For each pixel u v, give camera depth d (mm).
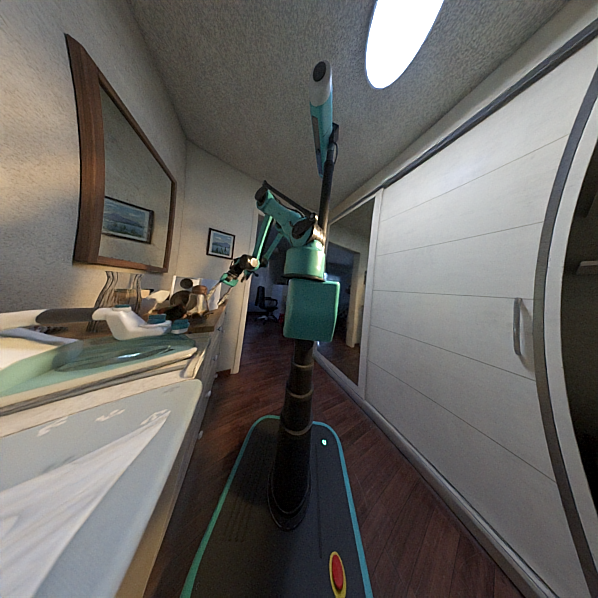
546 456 628
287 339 2604
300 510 545
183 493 736
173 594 576
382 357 1122
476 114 854
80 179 553
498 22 750
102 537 140
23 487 168
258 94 940
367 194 1406
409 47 728
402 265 1061
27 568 133
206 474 785
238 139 1196
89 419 222
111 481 162
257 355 1914
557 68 732
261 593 449
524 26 767
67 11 585
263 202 589
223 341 1446
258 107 993
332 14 718
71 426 216
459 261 813
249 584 455
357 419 1134
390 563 649
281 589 453
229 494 570
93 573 129
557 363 587
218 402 1158
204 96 1003
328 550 500
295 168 1373
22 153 454
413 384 937
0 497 164
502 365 684
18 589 127
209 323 585
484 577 690
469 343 756
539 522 652
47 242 490
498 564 724
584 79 682
